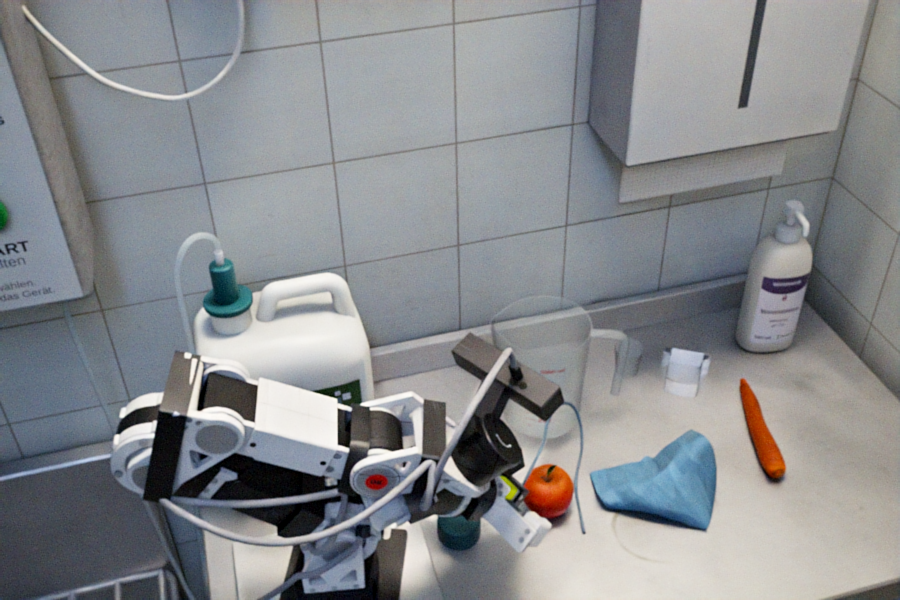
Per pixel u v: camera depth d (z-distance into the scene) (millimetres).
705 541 1110
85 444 1289
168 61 1016
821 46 1071
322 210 1174
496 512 998
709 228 1362
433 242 1247
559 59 1139
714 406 1281
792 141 1309
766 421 1257
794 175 1346
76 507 1308
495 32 1096
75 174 1034
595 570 1083
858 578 1065
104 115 1031
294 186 1144
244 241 1170
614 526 1130
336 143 1125
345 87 1087
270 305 1050
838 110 1132
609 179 1263
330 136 1118
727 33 1029
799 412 1268
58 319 1164
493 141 1181
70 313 1164
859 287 1354
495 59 1116
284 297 1049
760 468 1194
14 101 862
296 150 1117
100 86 1012
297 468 874
